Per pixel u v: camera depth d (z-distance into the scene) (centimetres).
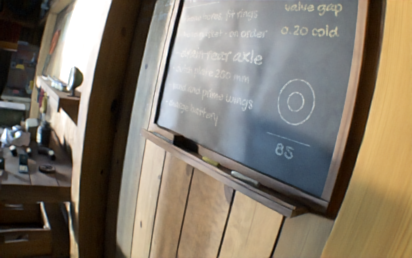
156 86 97.3
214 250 68.4
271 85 59.9
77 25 211.1
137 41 112.9
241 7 68.7
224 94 70.4
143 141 100.0
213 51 75.1
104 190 121.8
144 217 95.9
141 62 108.0
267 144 59.3
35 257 134.3
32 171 135.9
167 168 87.1
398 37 35.3
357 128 45.5
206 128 74.3
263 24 62.9
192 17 84.1
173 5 94.7
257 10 64.6
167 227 84.8
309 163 51.4
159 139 79.8
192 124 78.8
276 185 55.3
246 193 54.5
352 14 46.4
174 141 77.2
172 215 83.2
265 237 57.5
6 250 124.0
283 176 55.4
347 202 37.1
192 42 82.6
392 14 36.3
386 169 33.9
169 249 83.2
